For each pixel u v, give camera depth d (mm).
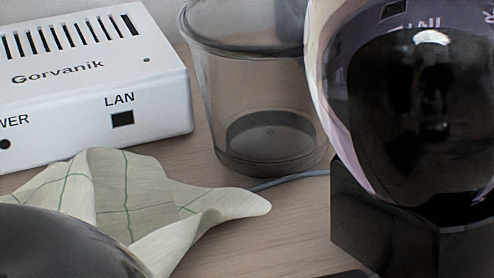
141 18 616
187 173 537
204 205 487
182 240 448
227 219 484
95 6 665
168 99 552
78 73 549
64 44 586
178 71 548
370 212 432
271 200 509
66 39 593
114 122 547
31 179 533
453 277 408
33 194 479
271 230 485
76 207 456
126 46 579
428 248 405
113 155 505
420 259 412
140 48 575
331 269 455
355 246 453
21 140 532
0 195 527
